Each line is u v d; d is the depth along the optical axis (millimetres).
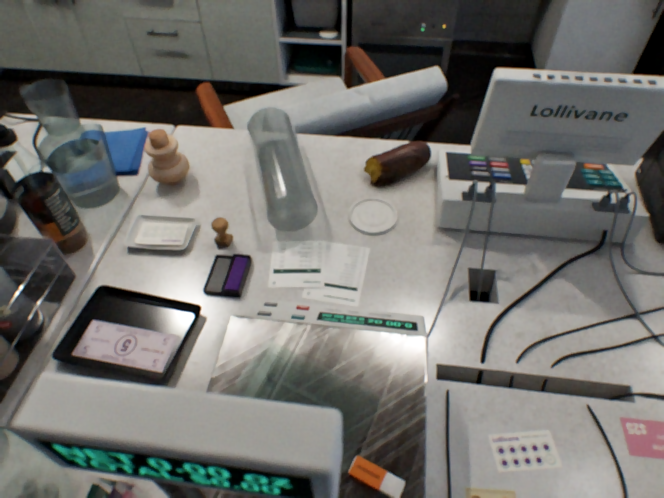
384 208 996
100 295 865
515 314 833
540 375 761
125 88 2939
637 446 688
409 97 1386
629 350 785
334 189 1042
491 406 729
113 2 2522
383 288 873
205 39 2607
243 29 2536
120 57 2759
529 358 779
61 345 794
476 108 2739
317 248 934
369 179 1061
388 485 548
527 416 719
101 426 296
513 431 705
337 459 292
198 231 971
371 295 863
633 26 2416
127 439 291
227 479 309
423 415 611
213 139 1163
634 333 805
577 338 801
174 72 2785
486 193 882
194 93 2891
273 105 1995
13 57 2856
